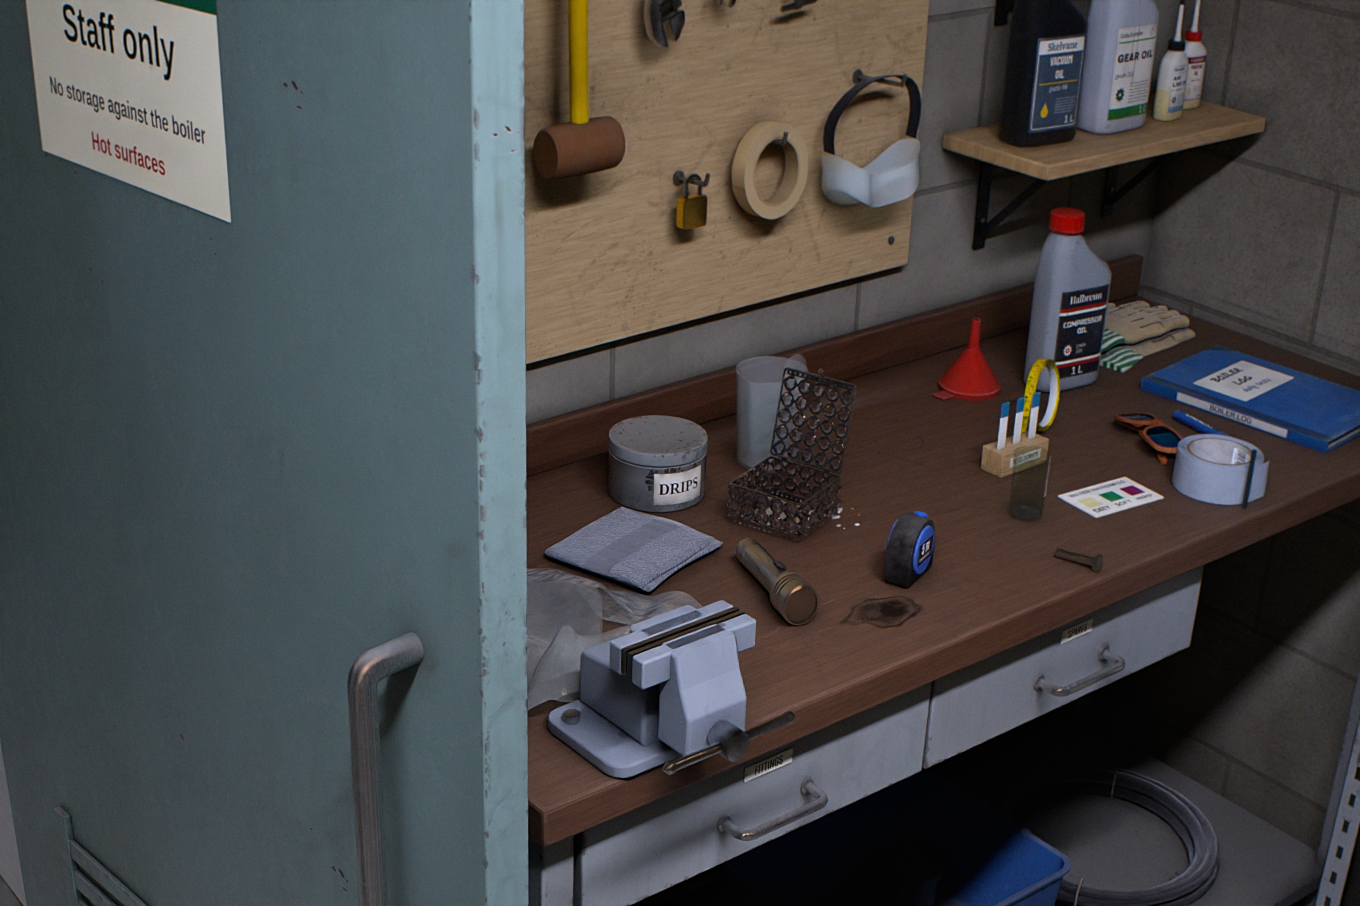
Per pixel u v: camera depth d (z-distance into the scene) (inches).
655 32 86.42
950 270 108.37
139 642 69.15
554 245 90.18
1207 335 112.30
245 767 65.79
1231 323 114.96
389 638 55.74
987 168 106.48
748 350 101.57
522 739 54.72
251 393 57.24
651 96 89.90
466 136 45.50
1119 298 117.38
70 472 69.03
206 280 57.12
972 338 103.21
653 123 90.63
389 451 52.53
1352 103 103.72
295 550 58.28
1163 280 118.28
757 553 84.91
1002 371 107.13
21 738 81.65
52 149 61.98
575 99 84.59
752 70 92.84
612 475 92.19
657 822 75.66
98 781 76.48
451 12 44.39
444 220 47.24
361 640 57.01
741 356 101.45
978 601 83.65
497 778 54.62
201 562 63.34
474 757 54.32
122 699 71.99
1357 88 103.18
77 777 78.10
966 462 96.38
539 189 88.34
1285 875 115.61
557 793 71.11
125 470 65.50
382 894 57.22
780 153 96.13
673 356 98.60
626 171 90.87
